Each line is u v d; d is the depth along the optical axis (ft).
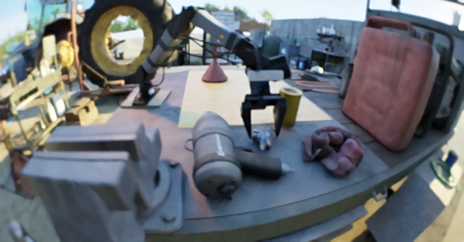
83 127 0.527
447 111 1.674
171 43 1.700
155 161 0.984
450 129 2.068
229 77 3.467
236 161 1.012
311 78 3.870
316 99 2.778
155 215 0.812
